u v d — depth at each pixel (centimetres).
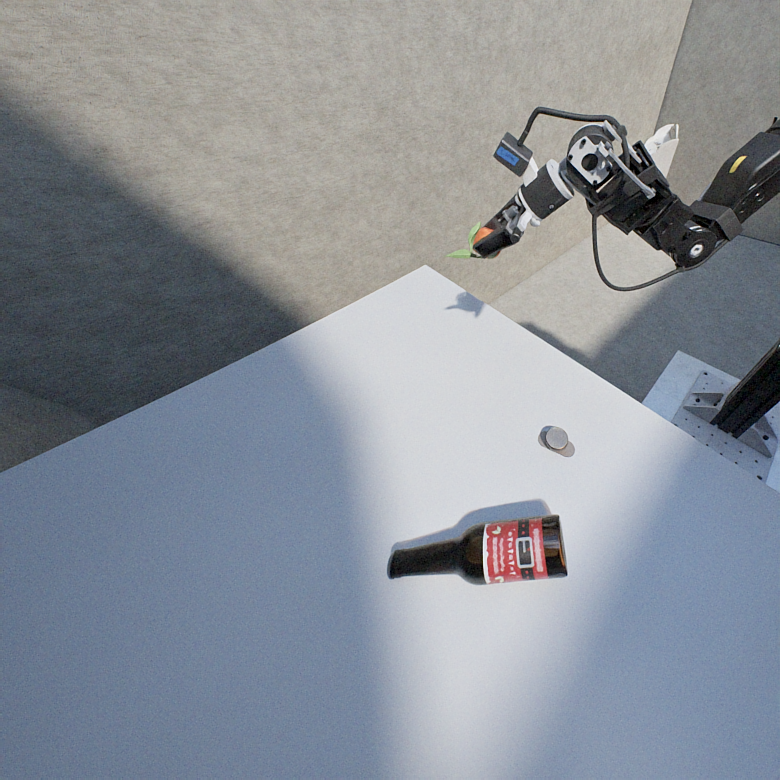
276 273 104.3
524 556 39.0
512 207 41.3
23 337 81.0
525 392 61.8
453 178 131.9
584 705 36.6
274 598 43.7
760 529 46.2
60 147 71.8
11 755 39.1
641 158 39.6
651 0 167.9
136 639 43.0
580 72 155.4
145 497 53.4
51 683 41.8
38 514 53.4
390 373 66.5
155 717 39.0
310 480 52.8
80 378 89.6
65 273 79.5
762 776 34.5
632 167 44.5
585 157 38.1
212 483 53.8
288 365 69.4
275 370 68.6
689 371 97.4
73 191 74.8
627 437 55.0
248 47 80.3
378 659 39.4
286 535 48.1
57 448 60.1
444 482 51.2
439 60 108.5
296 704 38.1
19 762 38.7
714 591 42.1
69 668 42.3
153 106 75.7
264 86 84.3
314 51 87.5
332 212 106.5
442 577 43.5
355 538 47.0
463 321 76.5
